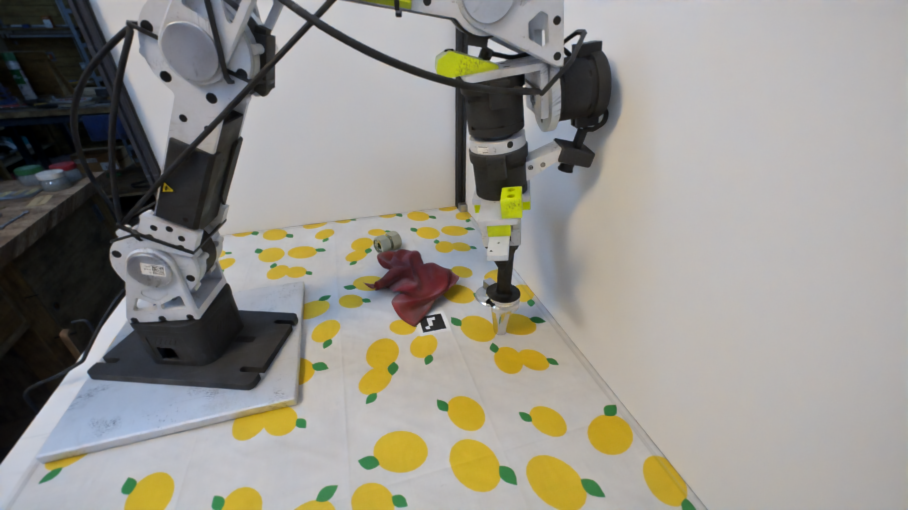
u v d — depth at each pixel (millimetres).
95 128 2335
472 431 404
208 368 452
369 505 342
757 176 253
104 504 344
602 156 400
